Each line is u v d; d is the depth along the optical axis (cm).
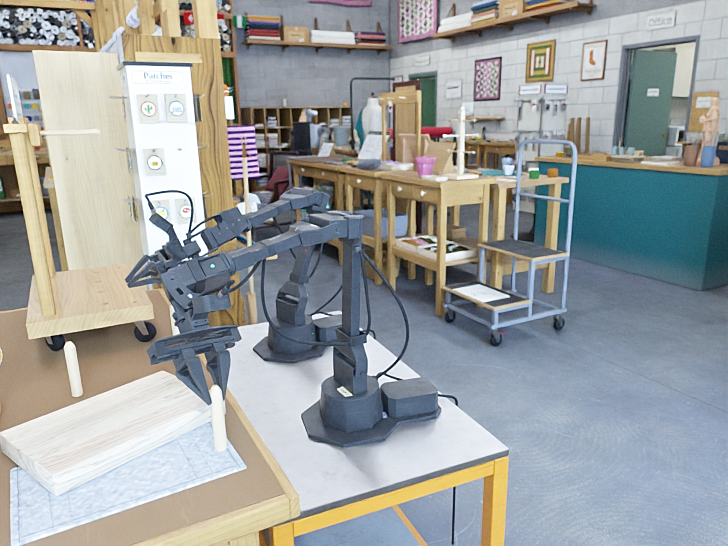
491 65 897.9
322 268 506.7
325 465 106.1
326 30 1083.6
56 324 125.0
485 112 927.8
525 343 333.1
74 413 97.5
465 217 747.1
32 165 150.6
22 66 838.6
